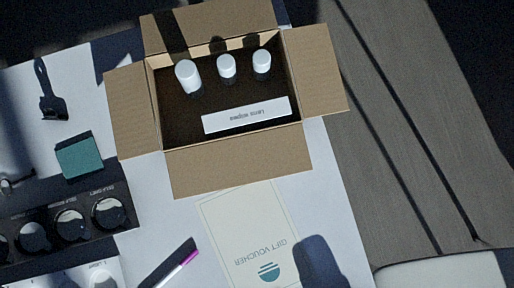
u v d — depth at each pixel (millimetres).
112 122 895
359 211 1681
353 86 1739
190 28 904
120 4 1787
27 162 953
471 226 1671
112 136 959
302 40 897
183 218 937
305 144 869
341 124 1721
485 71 1745
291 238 930
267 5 911
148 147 875
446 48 1757
